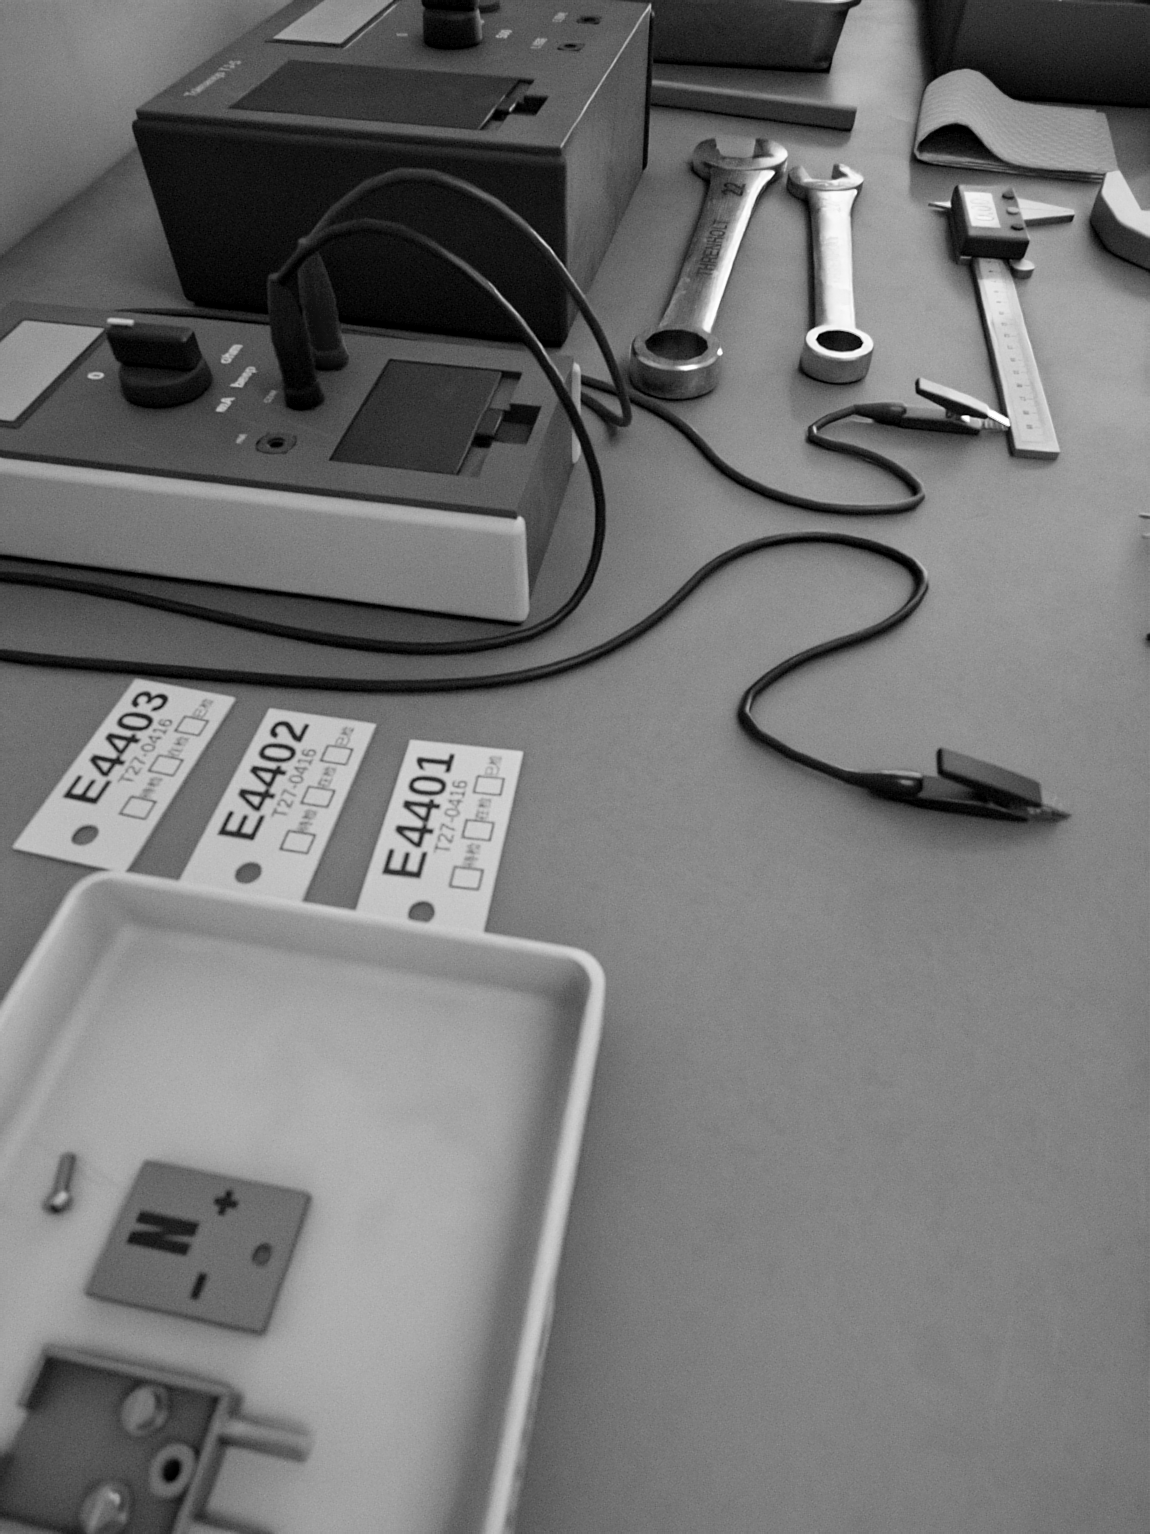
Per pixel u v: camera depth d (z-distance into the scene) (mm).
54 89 485
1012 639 300
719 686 287
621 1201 197
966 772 247
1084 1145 204
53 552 313
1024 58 583
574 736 275
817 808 259
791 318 427
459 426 298
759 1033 219
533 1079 209
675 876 245
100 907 221
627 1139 205
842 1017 222
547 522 320
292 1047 214
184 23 580
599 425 373
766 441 367
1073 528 334
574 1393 176
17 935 234
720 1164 201
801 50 619
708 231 461
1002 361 397
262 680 285
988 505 342
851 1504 166
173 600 306
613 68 413
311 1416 171
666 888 243
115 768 266
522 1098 207
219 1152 200
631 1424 173
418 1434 170
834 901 241
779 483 350
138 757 268
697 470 355
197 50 596
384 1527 162
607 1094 210
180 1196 190
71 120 500
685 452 362
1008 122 550
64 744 272
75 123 503
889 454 362
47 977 206
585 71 404
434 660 293
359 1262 187
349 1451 168
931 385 362
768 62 629
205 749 271
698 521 336
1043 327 422
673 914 239
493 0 458
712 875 246
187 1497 156
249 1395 173
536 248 287
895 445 365
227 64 409
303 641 298
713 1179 199
